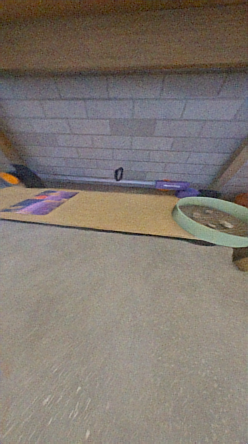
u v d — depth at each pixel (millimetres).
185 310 277
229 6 241
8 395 177
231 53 285
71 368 200
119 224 364
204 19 255
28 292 300
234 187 672
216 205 468
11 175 526
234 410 172
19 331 237
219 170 603
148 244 463
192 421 164
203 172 623
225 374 200
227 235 264
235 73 352
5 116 530
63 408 169
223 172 527
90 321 254
